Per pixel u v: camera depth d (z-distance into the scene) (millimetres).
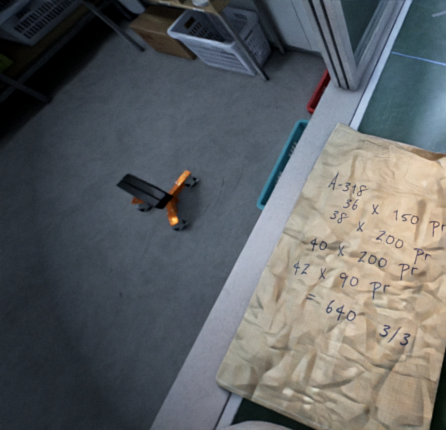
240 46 1612
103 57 2002
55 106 1826
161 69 1948
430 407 527
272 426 537
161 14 1860
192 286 1364
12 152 1687
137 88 1881
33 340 1277
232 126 1746
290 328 571
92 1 1952
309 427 542
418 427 511
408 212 639
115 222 1501
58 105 1829
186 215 1512
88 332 1288
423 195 657
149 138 1717
